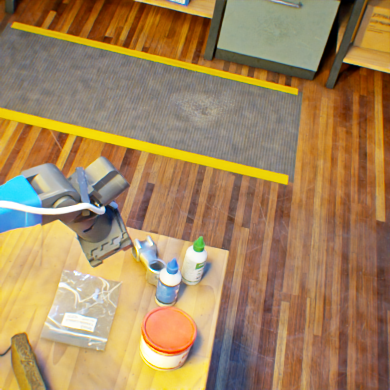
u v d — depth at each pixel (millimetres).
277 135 3336
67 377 1374
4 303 1461
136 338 1457
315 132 3402
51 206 1134
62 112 3197
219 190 3035
